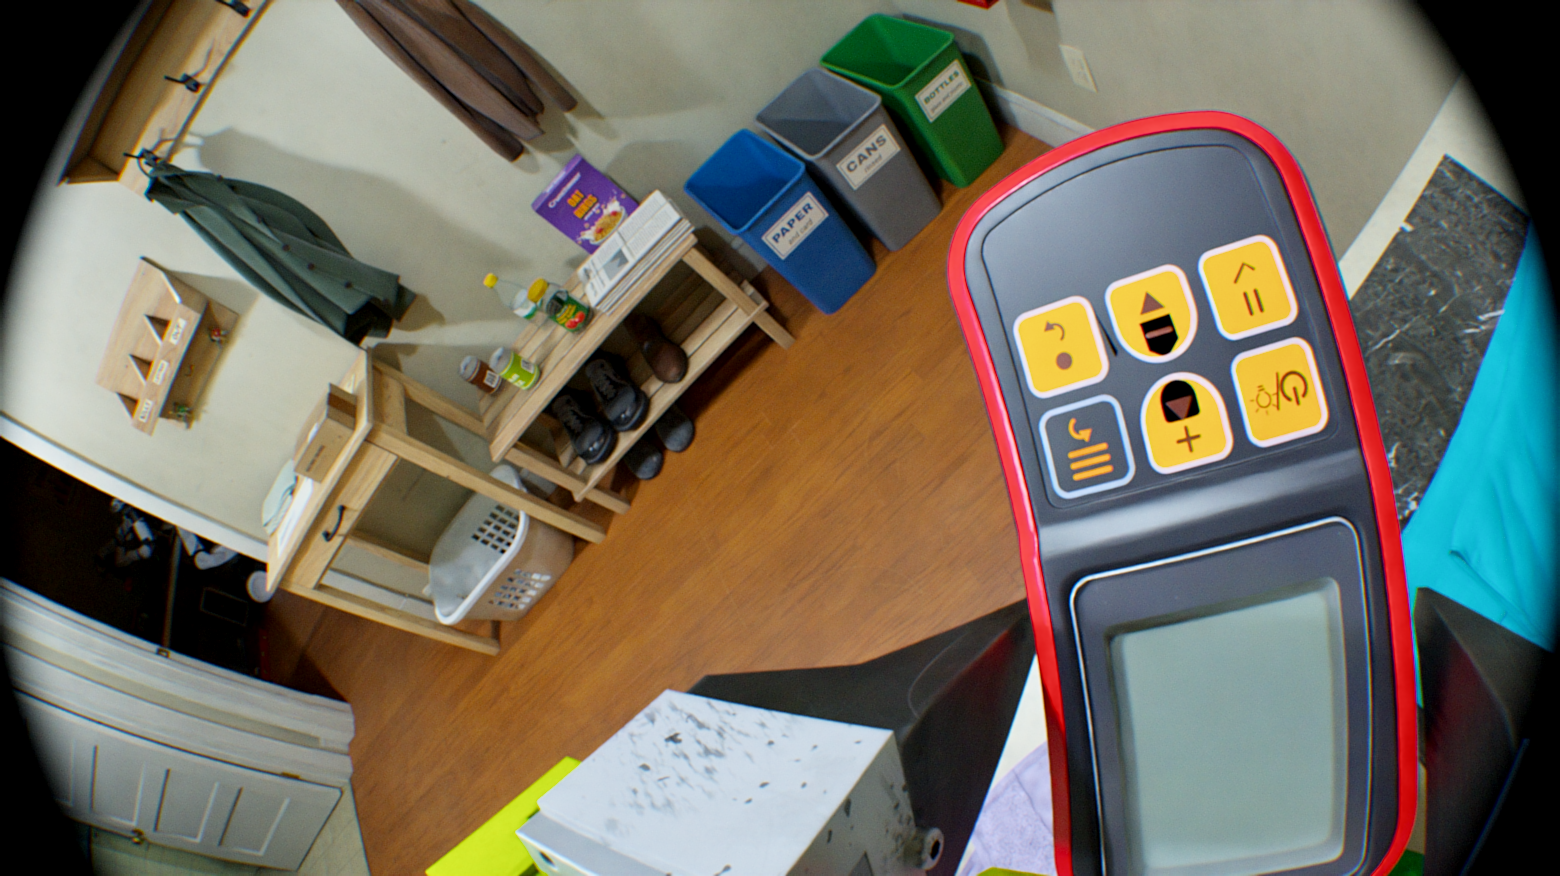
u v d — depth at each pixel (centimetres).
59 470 330.7
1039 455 11.3
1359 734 7.7
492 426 172.1
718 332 179.0
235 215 112.3
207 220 108.0
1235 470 9.2
